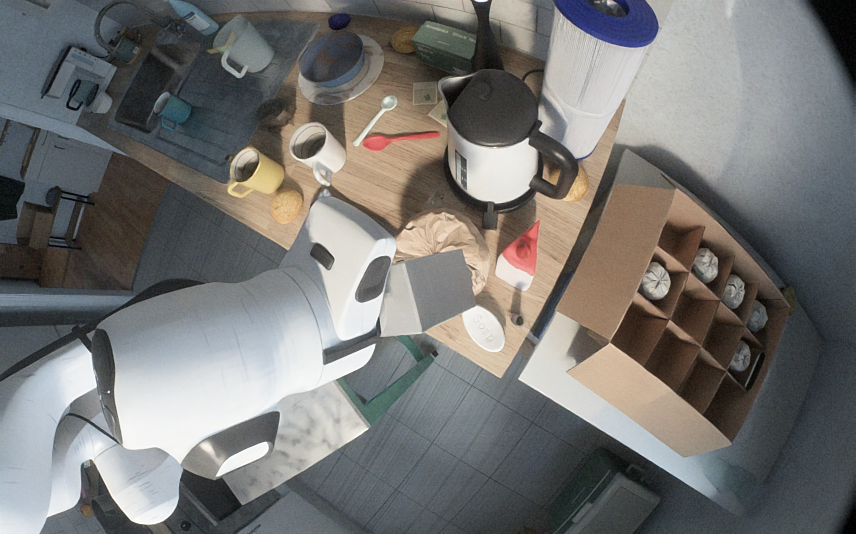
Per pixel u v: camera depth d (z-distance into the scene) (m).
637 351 0.521
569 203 0.505
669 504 0.759
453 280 0.269
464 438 1.420
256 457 0.247
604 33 0.198
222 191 0.790
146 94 1.141
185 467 0.216
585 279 0.573
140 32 1.099
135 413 0.137
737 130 0.263
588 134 0.399
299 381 0.204
